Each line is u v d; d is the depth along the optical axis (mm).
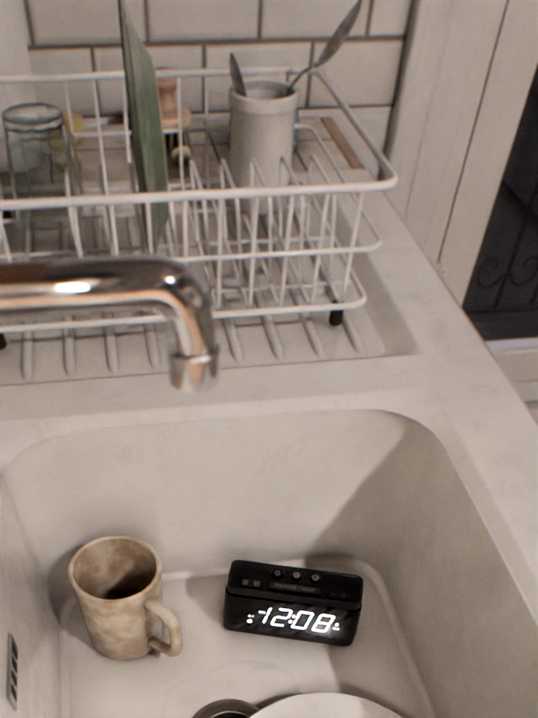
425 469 582
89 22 844
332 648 652
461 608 543
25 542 566
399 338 636
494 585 493
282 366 594
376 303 676
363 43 903
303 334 650
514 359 1399
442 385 582
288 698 596
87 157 852
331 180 815
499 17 925
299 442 593
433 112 978
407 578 639
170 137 846
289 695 622
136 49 498
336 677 633
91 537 643
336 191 538
